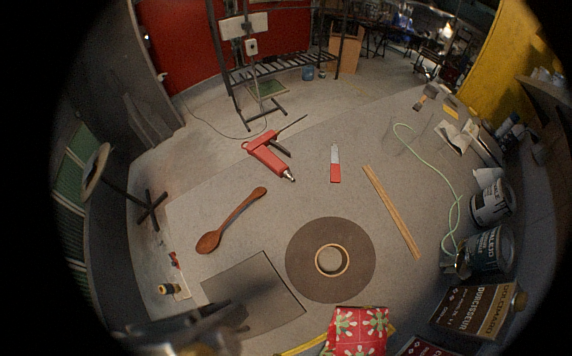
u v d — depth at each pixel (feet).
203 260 0.730
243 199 0.992
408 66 11.330
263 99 6.272
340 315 0.590
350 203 1.028
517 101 1.112
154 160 4.333
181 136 5.063
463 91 2.190
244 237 0.856
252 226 0.900
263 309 0.612
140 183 3.710
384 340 0.431
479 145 1.358
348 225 0.821
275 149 1.235
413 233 0.914
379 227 0.941
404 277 0.747
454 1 8.262
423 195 1.080
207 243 0.784
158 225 3.104
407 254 0.834
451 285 0.648
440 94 2.239
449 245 0.842
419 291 0.678
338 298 0.600
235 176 1.081
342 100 6.630
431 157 1.310
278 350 0.465
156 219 3.186
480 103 1.948
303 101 6.397
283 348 0.478
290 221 0.940
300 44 7.525
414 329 0.514
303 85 7.180
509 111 1.373
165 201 3.564
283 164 1.064
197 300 0.566
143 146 4.277
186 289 0.598
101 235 1.310
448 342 0.340
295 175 1.120
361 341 0.437
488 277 0.563
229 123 5.498
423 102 1.905
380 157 1.258
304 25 6.587
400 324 0.557
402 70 10.250
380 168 1.197
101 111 1.829
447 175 1.204
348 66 7.953
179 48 3.882
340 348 0.425
